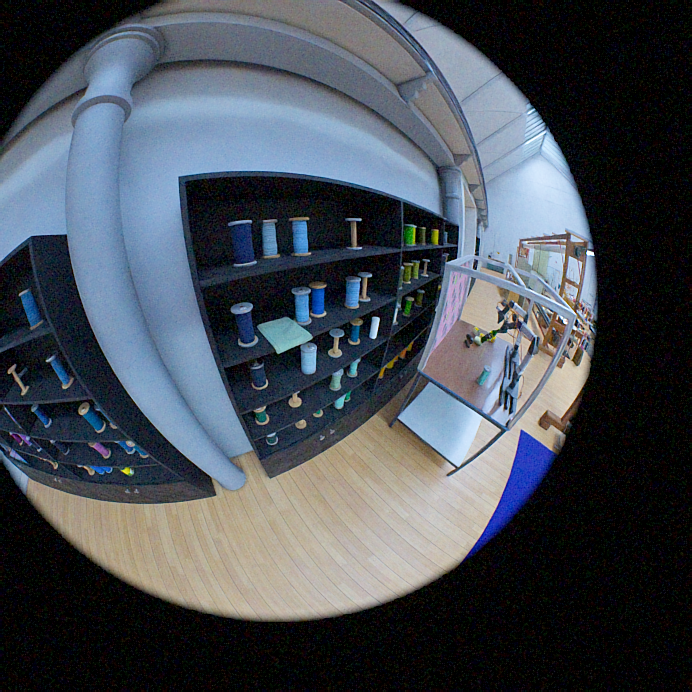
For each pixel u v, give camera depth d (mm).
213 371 960
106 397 437
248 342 660
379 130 943
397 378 1457
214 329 799
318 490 955
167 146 511
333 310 875
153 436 656
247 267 565
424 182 1429
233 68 414
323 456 1280
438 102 450
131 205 538
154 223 616
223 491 961
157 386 533
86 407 409
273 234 671
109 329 389
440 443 845
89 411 413
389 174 1122
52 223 326
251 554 384
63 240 318
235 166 685
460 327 1403
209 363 934
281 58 360
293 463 1104
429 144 1000
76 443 420
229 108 543
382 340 1037
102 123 177
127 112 246
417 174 1324
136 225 579
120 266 412
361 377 1127
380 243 962
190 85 392
